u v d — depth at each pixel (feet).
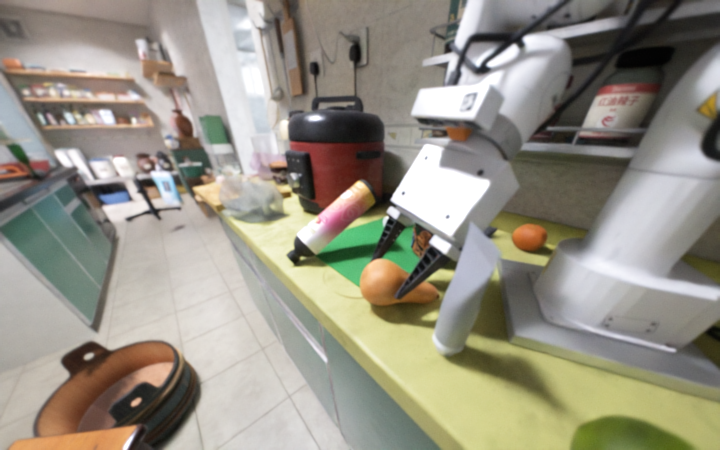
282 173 3.208
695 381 0.651
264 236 1.720
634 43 0.613
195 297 4.817
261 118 14.936
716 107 0.470
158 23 8.393
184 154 9.996
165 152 12.454
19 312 3.099
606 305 0.758
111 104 10.380
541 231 1.425
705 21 0.818
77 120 9.454
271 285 2.120
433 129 1.625
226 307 4.547
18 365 3.303
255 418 2.777
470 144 0.705
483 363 0.779
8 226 2.895
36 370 3.262
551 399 0.670
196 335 3.912
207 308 4.517
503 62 0.650
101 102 9.992
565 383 0.713
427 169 0.854
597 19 1.094
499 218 1.802
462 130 0.677
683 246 0.647
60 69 8.613
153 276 5.516
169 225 8.579
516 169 1.627
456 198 0.721
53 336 3.461
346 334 0.907
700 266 1.120
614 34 0.991
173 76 7.791
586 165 1.344
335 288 1.152
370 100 2.360
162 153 11.660
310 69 2.731
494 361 0.786
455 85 0.643
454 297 0.648
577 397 0.674
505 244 1.609
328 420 2.768
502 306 1.035
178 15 6.145
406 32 1.820
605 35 1.007
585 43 1.111
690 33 0.912
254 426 2.699
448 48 1.421
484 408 0.651
